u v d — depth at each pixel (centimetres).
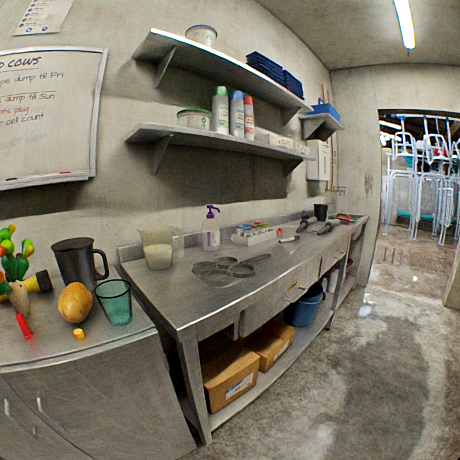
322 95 173.3
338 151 208.3
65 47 36.5
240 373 67.7
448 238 343.3
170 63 65.2
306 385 91.8
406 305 146.5
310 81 152.9
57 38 33.6
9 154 35.0
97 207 61.0
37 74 33.8
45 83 37.2
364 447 36.9
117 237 67.4
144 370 33.4
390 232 448.3
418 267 224.8
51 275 50.8
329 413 67.2
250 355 75.8
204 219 93.6
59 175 45.3
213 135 66.8
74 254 41.4
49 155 45.3
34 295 37.9
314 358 113.8
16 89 30.2
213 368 68.6
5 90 27.1
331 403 73.7
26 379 15.5
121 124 61.5
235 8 82.5
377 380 78.4
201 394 45.6
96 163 58.3
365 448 36.0
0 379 11.2
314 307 118.3
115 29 47.4
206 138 68.8
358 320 145.8
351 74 169.3
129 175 67.4
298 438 56.1
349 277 199.9
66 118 46.5
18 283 28.5
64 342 26.0
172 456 41.3
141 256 73.1
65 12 29.5
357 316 151.7
